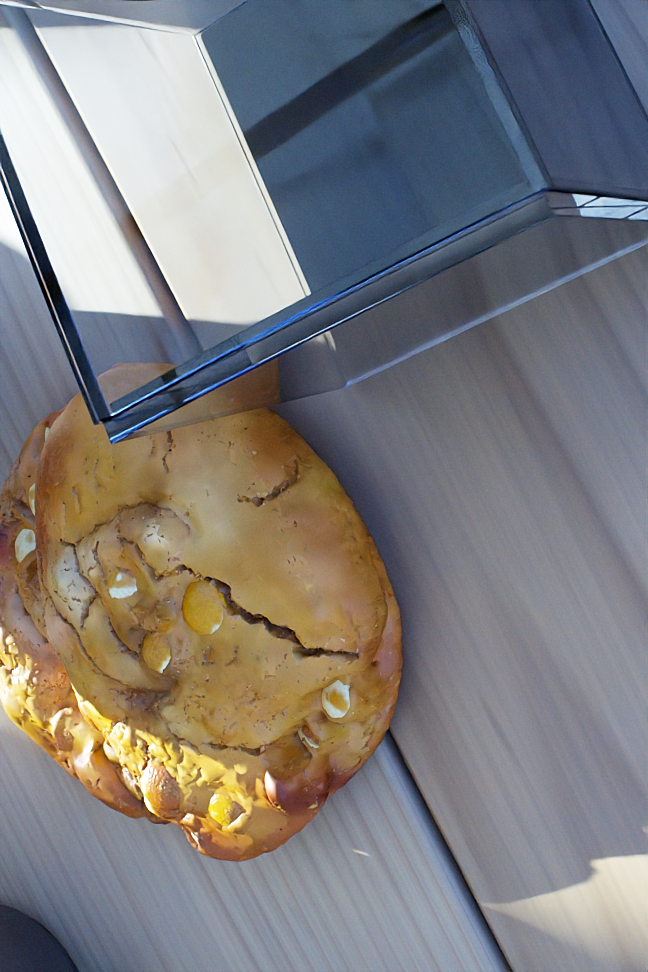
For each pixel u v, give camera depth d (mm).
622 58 220
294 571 240
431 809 266
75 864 316
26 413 298
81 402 264
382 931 276
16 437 300
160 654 249
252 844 260
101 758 286
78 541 261
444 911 267
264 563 241
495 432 244
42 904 325
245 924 293
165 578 246
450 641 256
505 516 246
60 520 262
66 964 316
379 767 269
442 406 249
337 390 259
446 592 255
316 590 241
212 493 244
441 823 264
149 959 310
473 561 251
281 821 256
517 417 242
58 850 318
